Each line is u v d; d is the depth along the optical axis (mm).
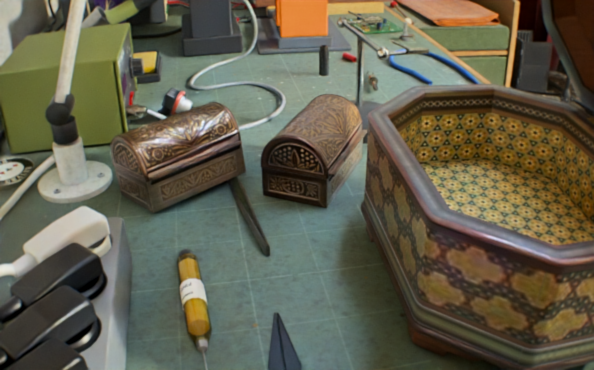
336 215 486
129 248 424
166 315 382
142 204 489
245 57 855
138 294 401
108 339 309
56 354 269
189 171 492
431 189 331
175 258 437
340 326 373
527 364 307
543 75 3196
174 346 357
